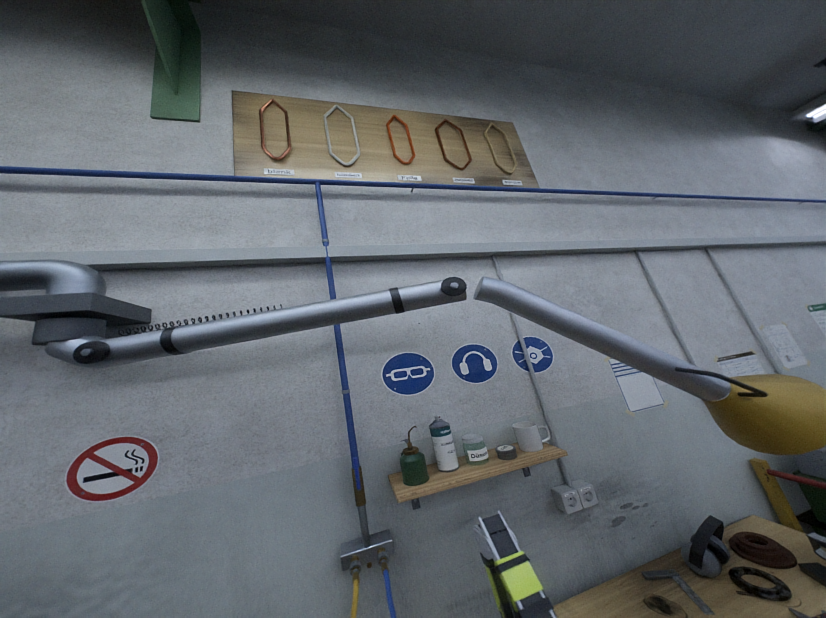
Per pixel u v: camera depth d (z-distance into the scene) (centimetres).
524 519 97.4
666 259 161.7
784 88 252.0
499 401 109.5
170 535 75.3
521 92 183.7
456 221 134.6
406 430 98.0
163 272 96.7
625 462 113.4
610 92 211.2
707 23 186.8
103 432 79.1
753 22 190.2
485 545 69.9
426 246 118.8
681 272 161.0
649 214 172.2
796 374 155.0
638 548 103.2
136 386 84.4
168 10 122.5
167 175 102.4
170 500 77.7
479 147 153.5
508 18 168.5
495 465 88.2
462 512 93.6
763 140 246.4
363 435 94.3
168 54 116.9
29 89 107.1
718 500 117.6
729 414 72.7
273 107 129.5
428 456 96.9
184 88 122.3
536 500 100.4
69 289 71.8
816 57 224.2
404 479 83.5
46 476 73.6
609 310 138.5
